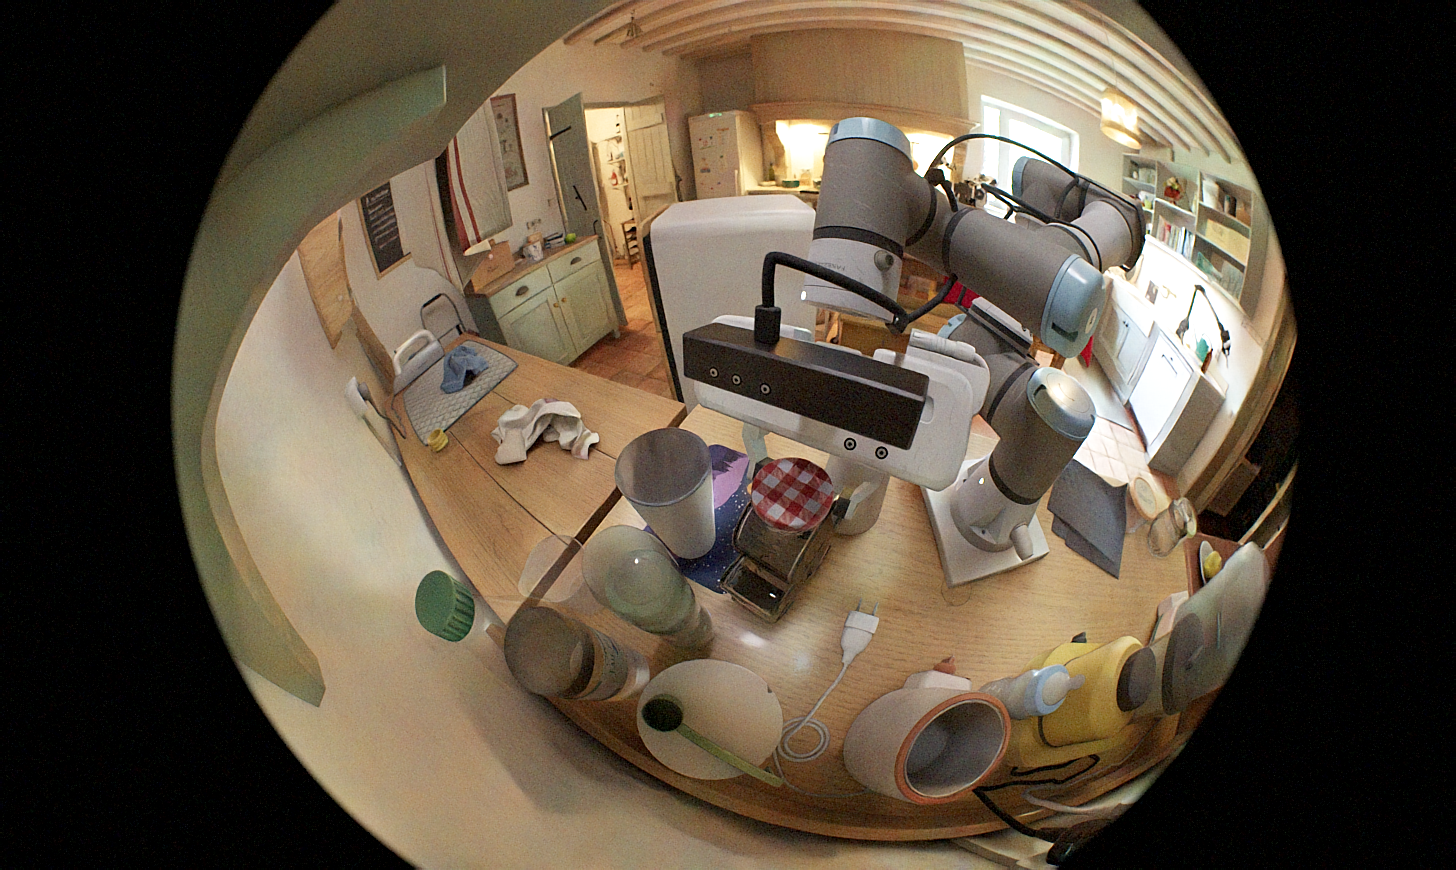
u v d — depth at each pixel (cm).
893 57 157.6
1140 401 119.9
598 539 38.9
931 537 34.9
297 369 12.9
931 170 16.5
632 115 227.5
